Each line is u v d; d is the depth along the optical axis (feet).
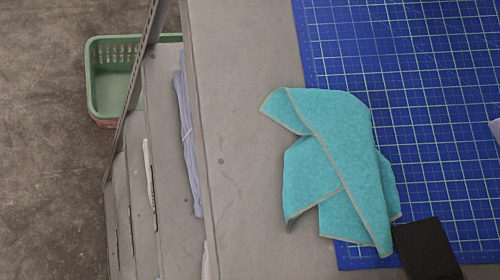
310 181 2.667
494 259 2.598
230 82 2.846
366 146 2.637
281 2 2.962
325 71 2.849
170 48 4.439
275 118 2.789
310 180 2.668
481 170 2.709
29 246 8.576
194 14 2.947
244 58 2.880
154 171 4.181
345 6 2.945
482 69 2.846
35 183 8.833
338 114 2.714
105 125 8.782
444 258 2.581
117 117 8.147
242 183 2.709
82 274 8.460
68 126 9.075
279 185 2.705
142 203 5.546
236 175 2.719
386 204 2.652
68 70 9.332
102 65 9.111
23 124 9.090
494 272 2.590
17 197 8.776
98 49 9.427
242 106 2.812
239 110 2.806
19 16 9.600
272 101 2.813
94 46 8.591
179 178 4.163
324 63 2.861
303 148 2.673
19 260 8.521
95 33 9.505
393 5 2.944
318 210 2.671
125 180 7.054
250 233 2.645
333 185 2.649
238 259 2.614
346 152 2.654
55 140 9.015
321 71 2.850
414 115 2.784
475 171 2.708
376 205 2.611
